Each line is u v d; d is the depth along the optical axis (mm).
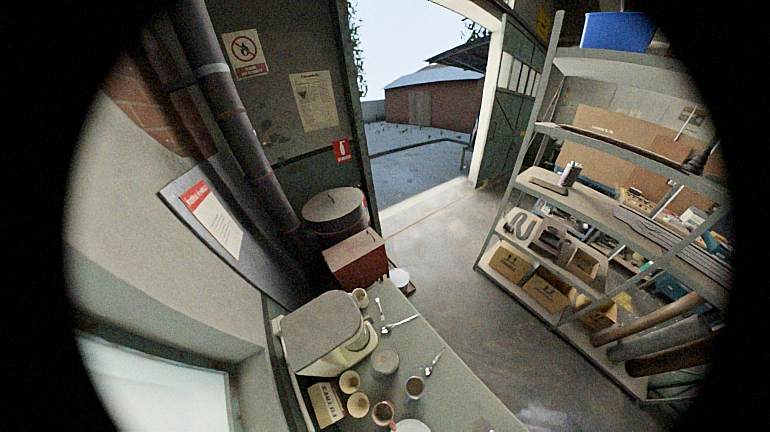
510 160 3372
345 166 1400
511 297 1474
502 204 1135
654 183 1054
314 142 1125
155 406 123
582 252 987
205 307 264
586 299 1095
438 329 1344
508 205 2616
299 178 1211
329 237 972
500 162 3088
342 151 1301
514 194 2882
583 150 1625
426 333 671
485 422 413
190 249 288
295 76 787
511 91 1964
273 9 490
